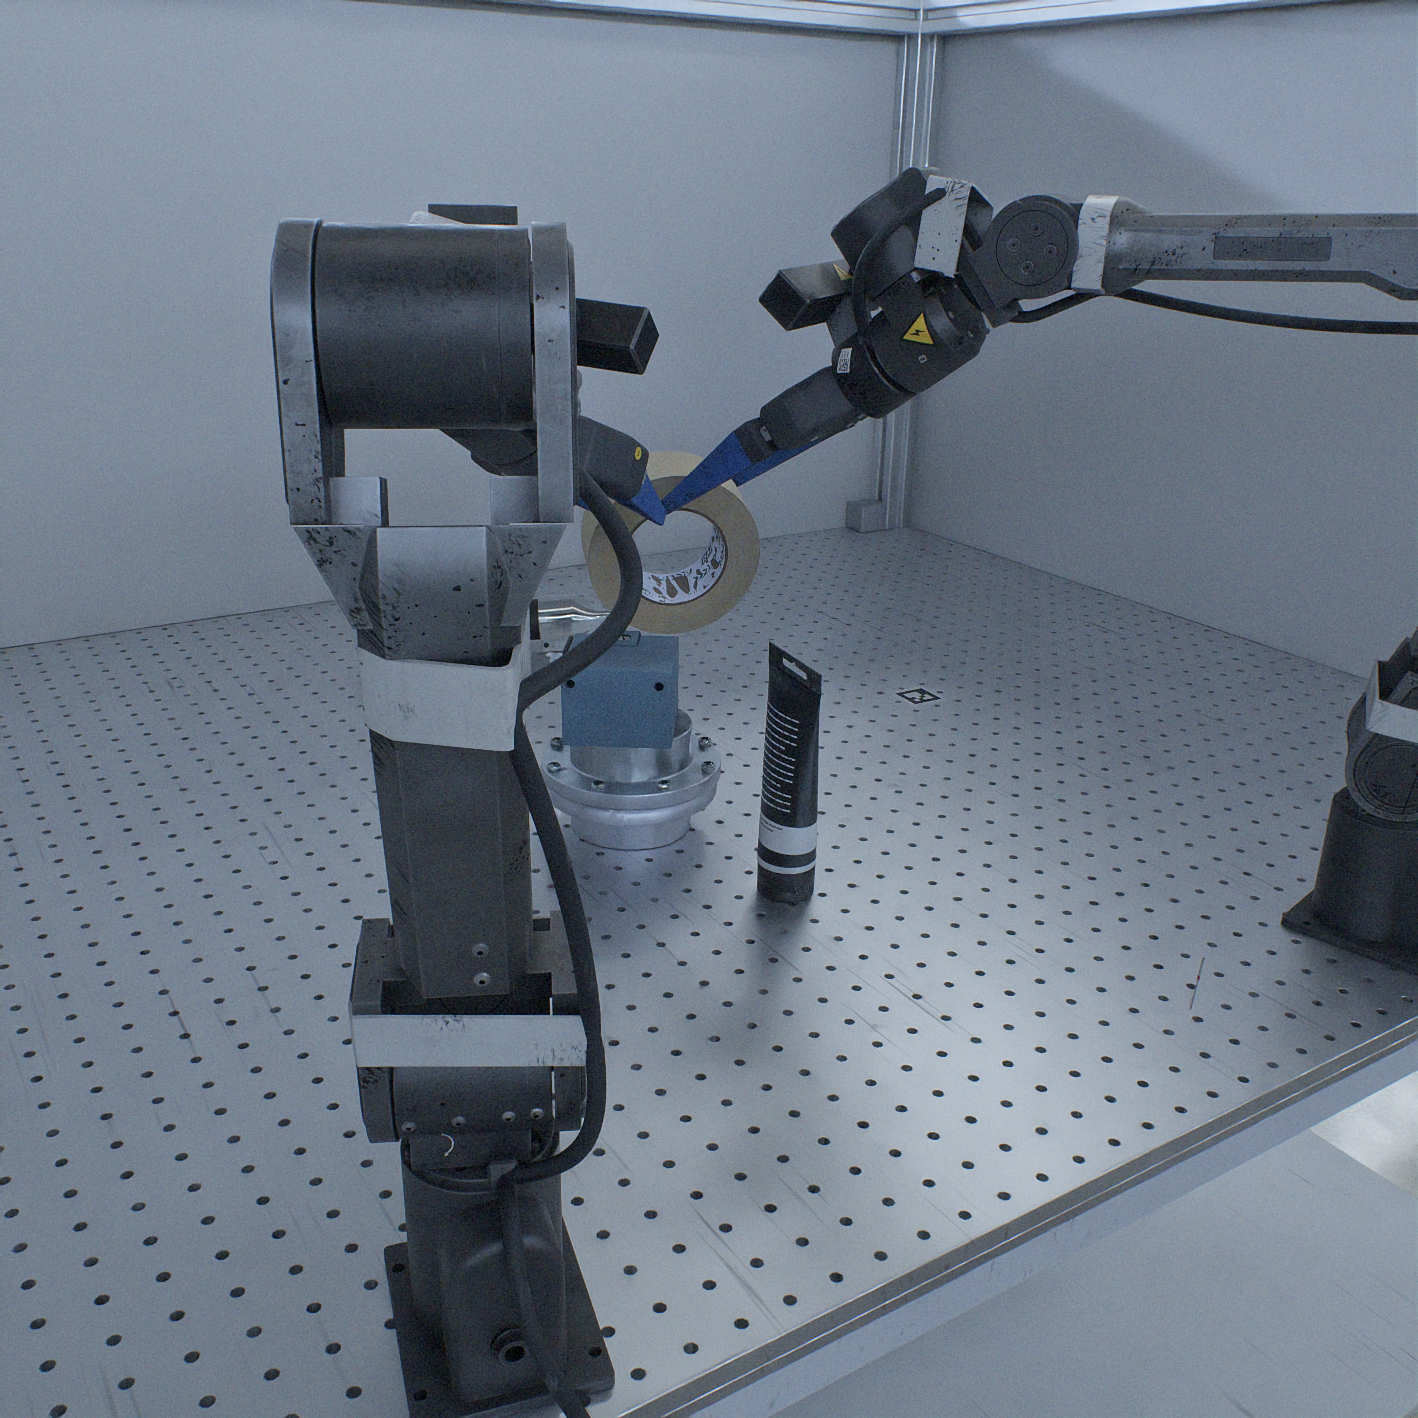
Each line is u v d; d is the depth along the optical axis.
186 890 0.916
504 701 0.407
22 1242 0.619
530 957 0.500
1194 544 1.489
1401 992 0.831
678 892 0.927
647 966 0.841
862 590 1.595
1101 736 1.200
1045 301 1.604
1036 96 1.560
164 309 1.331
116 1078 0.729
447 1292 0.521
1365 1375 1.184
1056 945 0.873
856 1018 0.794
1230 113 1.359
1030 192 1.593
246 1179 0.660
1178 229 0.793
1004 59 1.590
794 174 1.656
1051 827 1.030
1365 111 1.245
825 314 0.907
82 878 0.928
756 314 1.690
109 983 0.815
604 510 0.459
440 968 0.486
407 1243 0.571
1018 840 1.009
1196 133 1.395
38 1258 0.610
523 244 0.394
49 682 1.268
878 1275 0.611
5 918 0.878
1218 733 1.209
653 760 0.960
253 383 1.398
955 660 1.375
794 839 0.896
